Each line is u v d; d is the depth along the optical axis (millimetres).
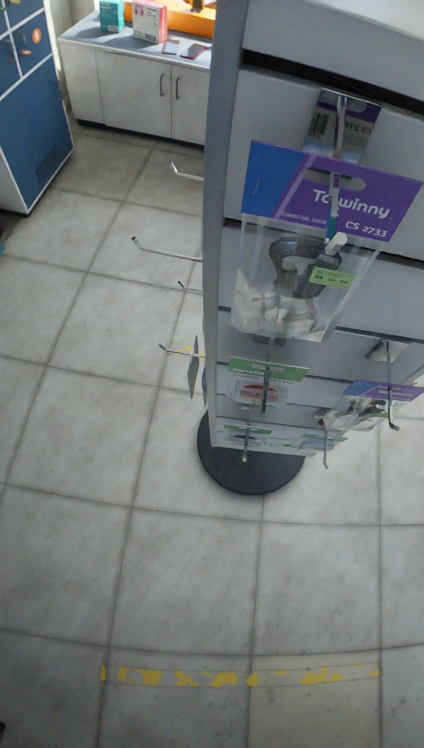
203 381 612
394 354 425
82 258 1546
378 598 1213
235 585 1102
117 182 1828
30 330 1304
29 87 1268
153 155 2008
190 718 827
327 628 1108
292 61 168
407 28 159
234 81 173
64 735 679
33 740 639
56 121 1539
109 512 1092
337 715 948
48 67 1350
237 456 1319
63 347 1323
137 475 1190
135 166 1924
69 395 1243
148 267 1640
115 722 751
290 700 941
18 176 1360
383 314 358
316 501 1350
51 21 1574
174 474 1237
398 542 1352
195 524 1170
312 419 662
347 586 1209
